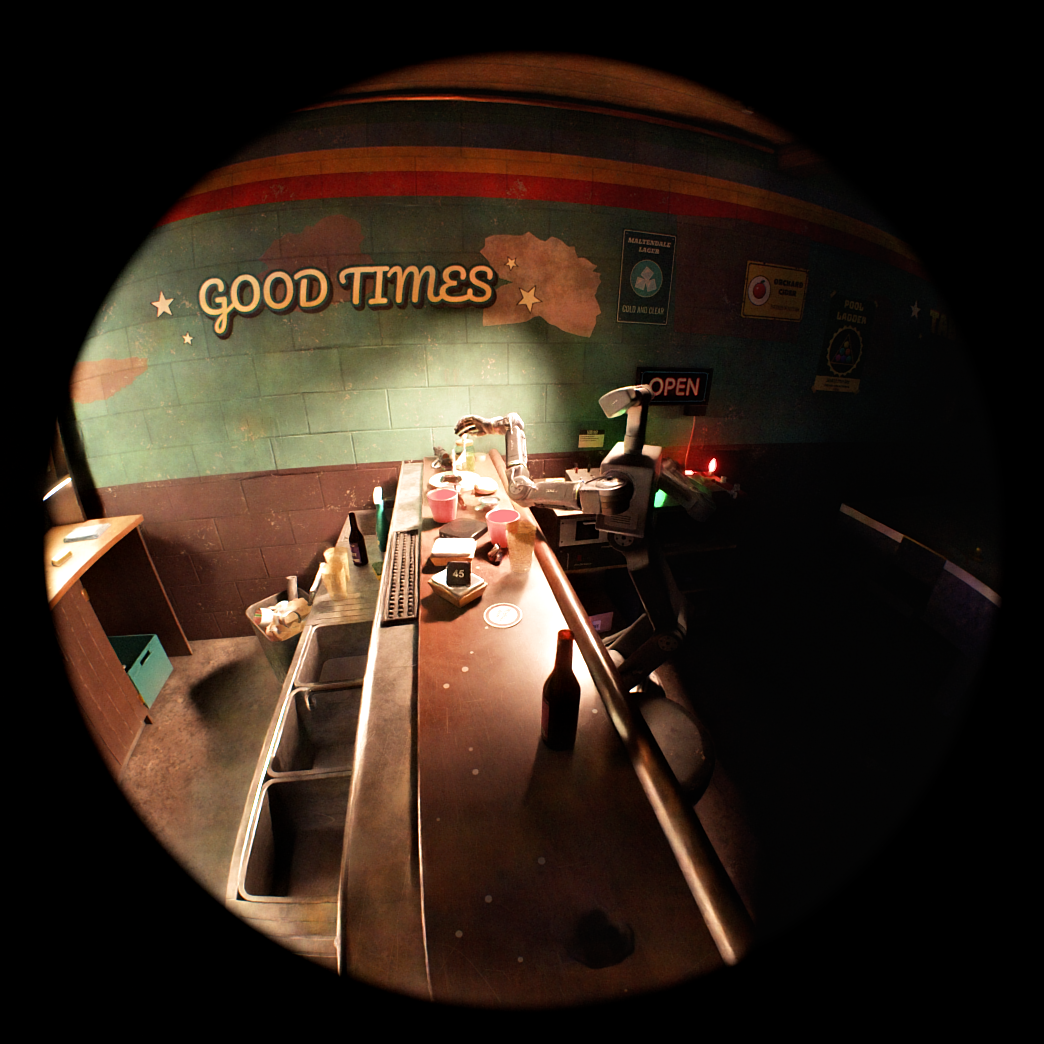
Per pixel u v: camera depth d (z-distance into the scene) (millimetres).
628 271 1999
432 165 1635
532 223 1823
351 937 440
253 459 2026
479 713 749
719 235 1996
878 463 2917
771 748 1802
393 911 477
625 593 2500
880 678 2141
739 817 1523
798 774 1671
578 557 2089
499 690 798
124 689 1631
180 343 1717
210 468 1995
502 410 2188
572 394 2227
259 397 1908
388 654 916
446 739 699
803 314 2277
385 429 2107
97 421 1750
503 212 1779
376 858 539
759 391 2445
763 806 1556
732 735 1879
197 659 2254
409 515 1582
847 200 1997
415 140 1573
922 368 2625
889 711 1927
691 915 452
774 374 2415
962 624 1678
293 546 2275
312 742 1194
